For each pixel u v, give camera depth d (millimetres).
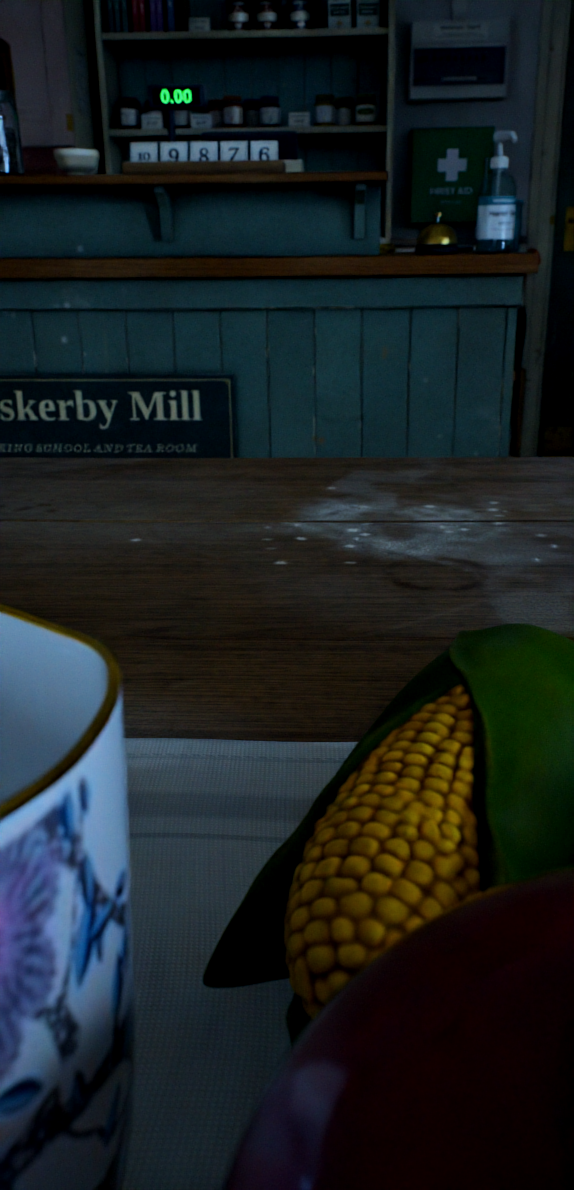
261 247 1917
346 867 179
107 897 125
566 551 516
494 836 180
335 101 3682
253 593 461
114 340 1987
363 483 665
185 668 381
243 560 509
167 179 1806
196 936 234
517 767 199
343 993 104
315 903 176
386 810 188
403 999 95
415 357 1968
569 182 3887
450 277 1904
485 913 107
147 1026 208
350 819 189
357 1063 89
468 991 93
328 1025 98
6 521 590
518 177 3889
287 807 286
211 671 378
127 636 414
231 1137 182
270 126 3629
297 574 487
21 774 166
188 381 1994
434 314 1939
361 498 627
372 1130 81
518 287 1904
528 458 732
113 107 3684
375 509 601
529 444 4217
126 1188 173
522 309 3747
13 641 159
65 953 114
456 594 456
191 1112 187
